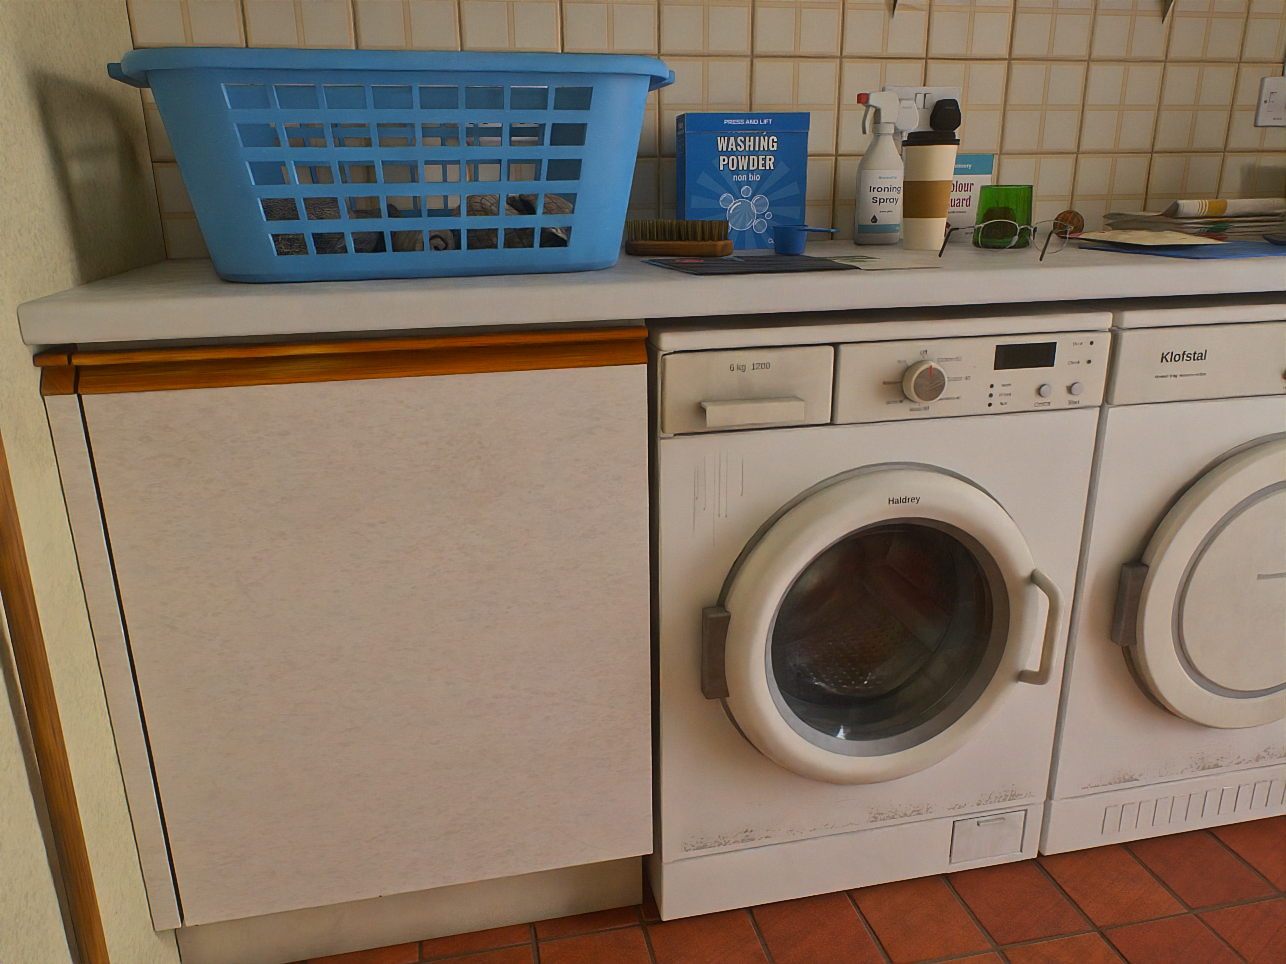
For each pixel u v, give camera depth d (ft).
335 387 3.385
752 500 3.881
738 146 4.770
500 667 3.846
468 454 3.558
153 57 3.126
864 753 4.231
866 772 4.221
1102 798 4.791
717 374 3.675
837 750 4.195
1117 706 4.623
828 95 5.305
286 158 3.373
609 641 3.916
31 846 2.861
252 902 3.925
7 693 2.786
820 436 3.860
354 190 3.475
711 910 4.476
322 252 3.600
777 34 5.150
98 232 3.868
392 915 4.336
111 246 4.014
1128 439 4.178
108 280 3.787
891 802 4.503
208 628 3.546
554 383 3.547
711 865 4.397
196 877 3.838
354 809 3.897
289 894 3.951
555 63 3.389
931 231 4.688
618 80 3.539
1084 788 4.736
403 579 3.650
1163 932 4.404
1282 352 4.197
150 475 3.341
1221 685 4.579
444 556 3.657
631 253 4.653
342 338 3.403
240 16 4.601
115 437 3.279
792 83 5.244
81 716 3.312
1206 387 4.168
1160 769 4.807
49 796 2.892
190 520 3.415
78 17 3.831
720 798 4.287
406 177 4.971
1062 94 5.589
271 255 3.505
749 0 5.068
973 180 5.173
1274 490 4.312
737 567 3.988
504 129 3.507
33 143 3.286
